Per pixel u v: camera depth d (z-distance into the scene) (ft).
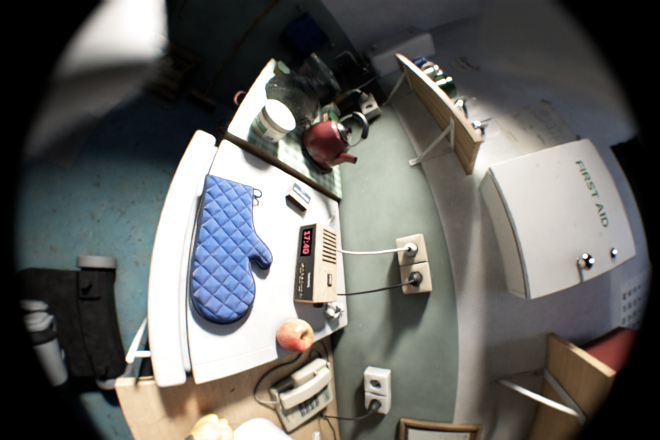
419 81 1.322
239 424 0.581
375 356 1.409
